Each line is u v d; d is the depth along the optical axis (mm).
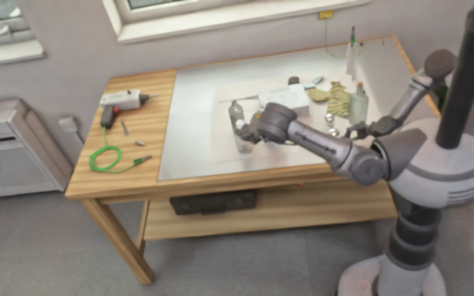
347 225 2063
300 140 934
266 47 1939
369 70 1652
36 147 2231
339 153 924
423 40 1900
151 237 1972
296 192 2000
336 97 1553
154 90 1844
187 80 1853
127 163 1527
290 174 1366
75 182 1506
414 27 1852
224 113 1630
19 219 2532
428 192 902
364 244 1971
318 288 1859
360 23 1841
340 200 1918
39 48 1986
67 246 2308
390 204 1851
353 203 1892
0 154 2233
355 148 925
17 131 2098
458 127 844
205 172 1418
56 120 2304
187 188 1491
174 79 1879
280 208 1950
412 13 1803
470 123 931
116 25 1907
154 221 2039
